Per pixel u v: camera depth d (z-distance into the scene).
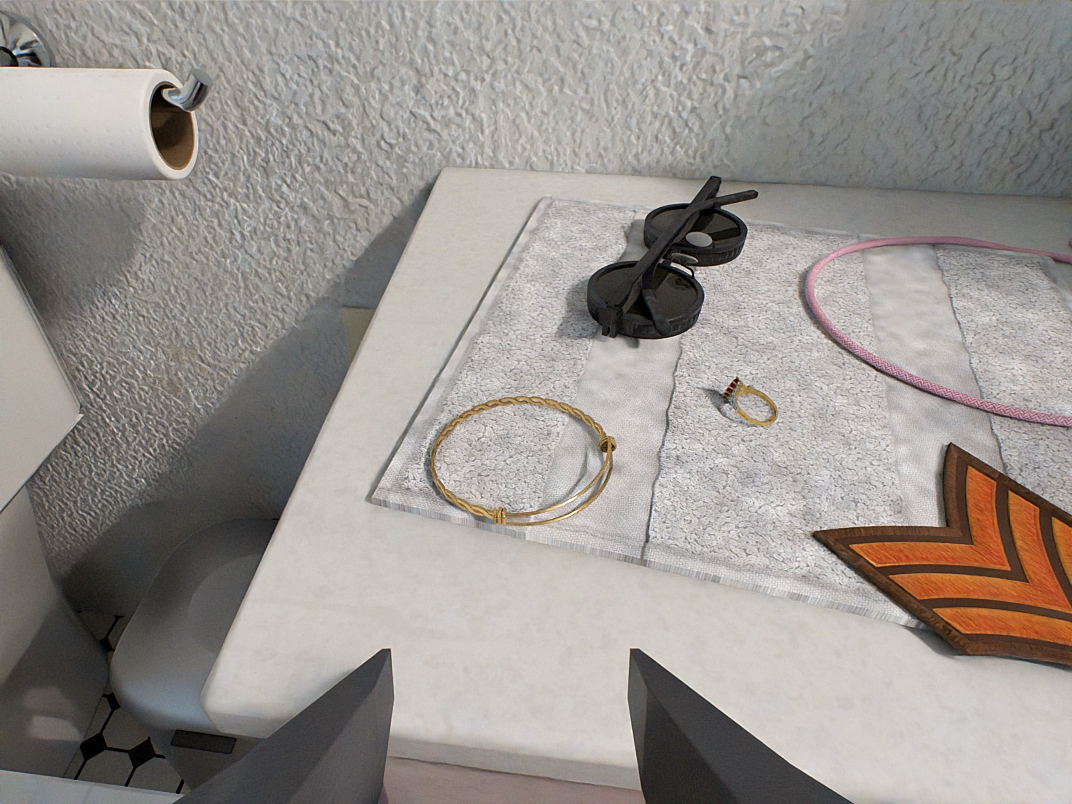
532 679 0.195
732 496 0.238
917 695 0.190
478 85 0.420
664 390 0.279
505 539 0.230
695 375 0.286
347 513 0.239
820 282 0.337
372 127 0.446
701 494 0.238
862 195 0.416
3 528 0.578
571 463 0.250
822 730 0.183
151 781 0.780
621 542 0.224
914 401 0.273
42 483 0.757
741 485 0.241
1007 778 0.174
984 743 0.180
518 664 0.198
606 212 0.393
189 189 0.493
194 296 0.557
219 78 0.438
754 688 0.192
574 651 0.201
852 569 0.215
